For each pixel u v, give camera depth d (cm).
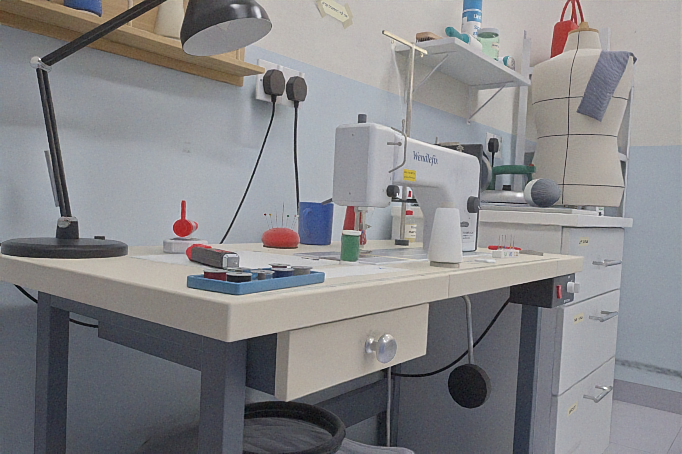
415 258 103.5
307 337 60.1
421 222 167.7
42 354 84.3
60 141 96.4
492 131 232.7
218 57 110.1
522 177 261.8
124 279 61.2
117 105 104.0
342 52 153.7
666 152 260.3
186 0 112.4
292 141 140.7
